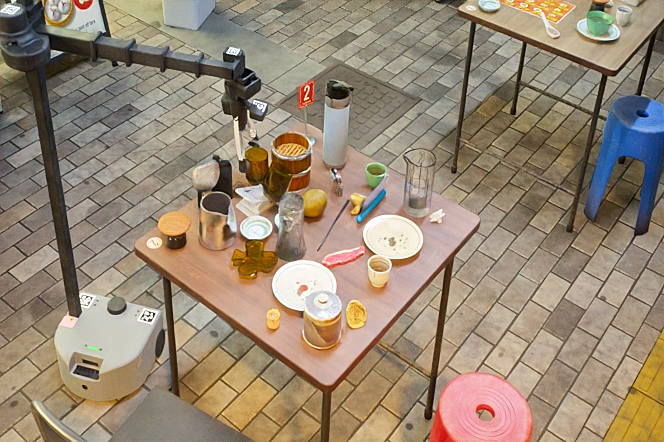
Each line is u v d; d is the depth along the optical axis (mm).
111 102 4413
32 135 4158
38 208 3737
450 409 2379
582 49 3368
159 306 3311
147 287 3385
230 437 2252
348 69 4782
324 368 2059
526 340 3252
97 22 4547
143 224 3680
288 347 2106
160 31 5031
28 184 3859
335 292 2261
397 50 4969
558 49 3363
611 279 3533
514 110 4458
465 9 3600
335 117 2572
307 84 2688
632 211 3891
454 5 5458
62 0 4356
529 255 3626
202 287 2255
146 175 3949
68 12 4395
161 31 5036
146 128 4244
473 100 4578
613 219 3838
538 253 3638
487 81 4743
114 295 3347
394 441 2870
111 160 4024
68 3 4387
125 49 2318
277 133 4259
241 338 3198
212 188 2479
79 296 2995
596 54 3341
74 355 2900
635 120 3581
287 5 5363
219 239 2345
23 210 3719
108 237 3604
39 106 2562
